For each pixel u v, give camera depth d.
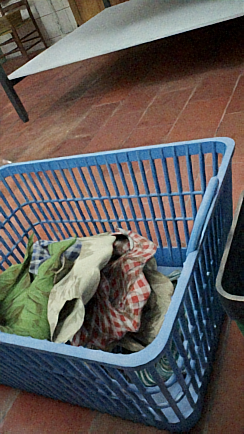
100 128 1.565
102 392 0.488
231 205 0.614
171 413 0.556
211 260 0.525
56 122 1.829
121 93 1.828
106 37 1.817
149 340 0.551
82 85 2.195
